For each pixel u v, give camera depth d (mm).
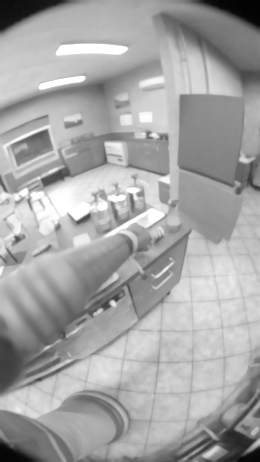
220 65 1109
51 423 246
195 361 971
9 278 116
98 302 655
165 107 2783
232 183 1271
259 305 1178
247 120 2307
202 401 660
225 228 1582
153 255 794
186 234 892
